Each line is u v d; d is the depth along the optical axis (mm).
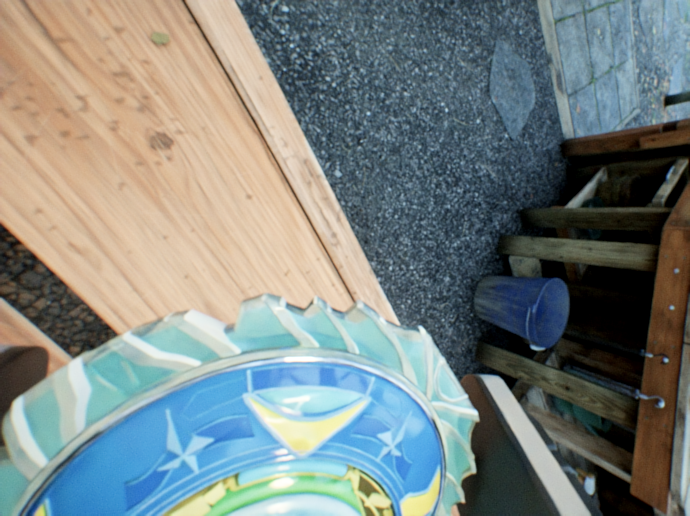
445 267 1343
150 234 114
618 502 1901
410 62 1163
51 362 102
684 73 3719
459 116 1348
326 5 951
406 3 1142
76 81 102
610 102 2379
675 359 959
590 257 1243
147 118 112
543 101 1783
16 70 95
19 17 95
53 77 99
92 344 107
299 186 146
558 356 1543
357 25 1020
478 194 1457
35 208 98
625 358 1356
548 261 1909
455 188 1350
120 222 109
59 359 103
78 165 102
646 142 1580
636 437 979
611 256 1191
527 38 1647
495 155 1516
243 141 130
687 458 925
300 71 917
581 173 1930
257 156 134
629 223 1326
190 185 120
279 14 872
